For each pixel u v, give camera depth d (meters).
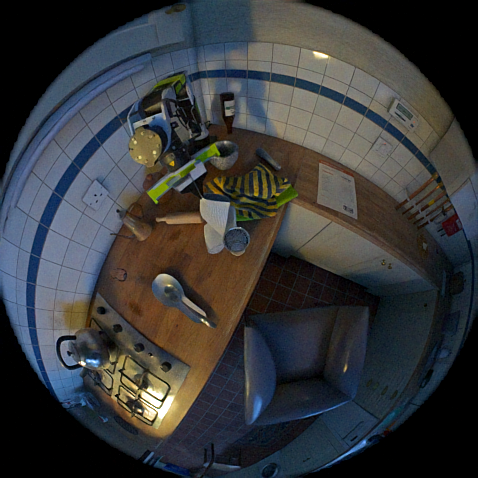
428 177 0.313
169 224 0.548
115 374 0.319
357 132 0.450
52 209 0.200
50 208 0.190
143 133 0.161
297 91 0.419
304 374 0.670
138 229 0.480
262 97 0.514
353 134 0.472
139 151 0.182
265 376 0.531
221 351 0.405
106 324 0.403
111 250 0.515
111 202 0.453
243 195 0.528
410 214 0.571
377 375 0.579
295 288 1.327
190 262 0.502
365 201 0.584
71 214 0.286
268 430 0.714
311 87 0.370
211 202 0.366
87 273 0.409
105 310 0.424
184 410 0.298
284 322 0.824
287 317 0.853
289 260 1.414
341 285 1.316
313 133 0.590
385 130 0.340
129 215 0.428
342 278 1.339
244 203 0.540
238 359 1.115
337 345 0.646
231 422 0.796
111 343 0.376
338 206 0.569
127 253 0.511
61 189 0.215
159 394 0.316
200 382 0.359
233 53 0.305
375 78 0.158
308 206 0.585
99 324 0.399
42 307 0.150
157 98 0.159
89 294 0.427
